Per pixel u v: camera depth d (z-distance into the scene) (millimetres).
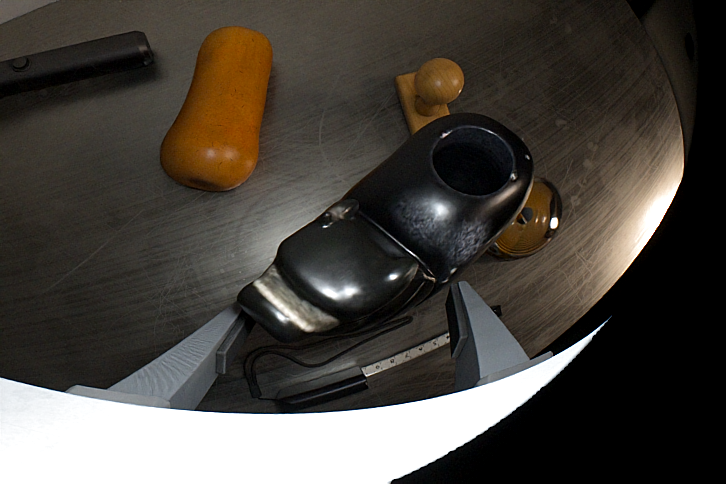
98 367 294
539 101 291
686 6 383
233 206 334
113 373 288
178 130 320
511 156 105
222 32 356
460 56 333
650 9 476
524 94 298
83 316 319
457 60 332
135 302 316
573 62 290
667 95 217
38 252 356
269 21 400
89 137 395
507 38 325
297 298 87
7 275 352
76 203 369
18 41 466
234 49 343
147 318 307
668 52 413
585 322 540
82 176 379
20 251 360
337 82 357
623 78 259
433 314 244
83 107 410
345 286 83
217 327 99
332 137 337
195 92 337
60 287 336
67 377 294
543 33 313
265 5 409
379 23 369
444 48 341
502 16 335
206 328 99
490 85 313
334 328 96
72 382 290
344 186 317
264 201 329
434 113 302
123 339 302
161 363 82
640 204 192
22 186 389
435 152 122
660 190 178
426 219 103
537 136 279
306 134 345
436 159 127
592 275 190
